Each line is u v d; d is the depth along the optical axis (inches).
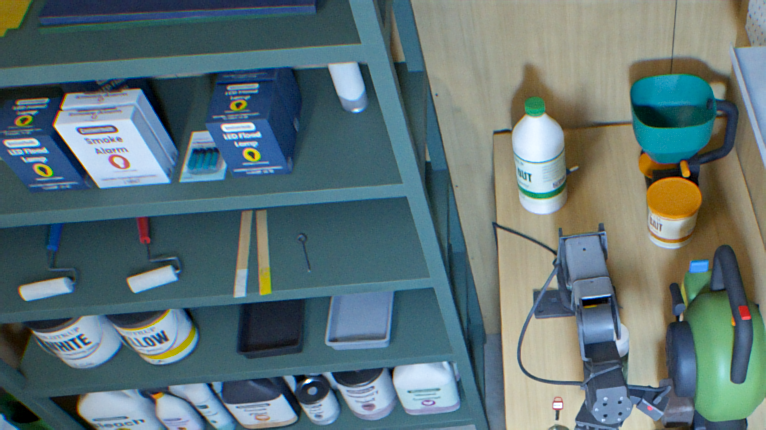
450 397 95.15
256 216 79.14
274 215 79.19
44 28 54.07
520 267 69.95
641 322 66.54
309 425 97.30
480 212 90.63
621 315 66.96
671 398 56.33
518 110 79.26
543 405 62.16
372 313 88.31
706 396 54.33
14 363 105.31
